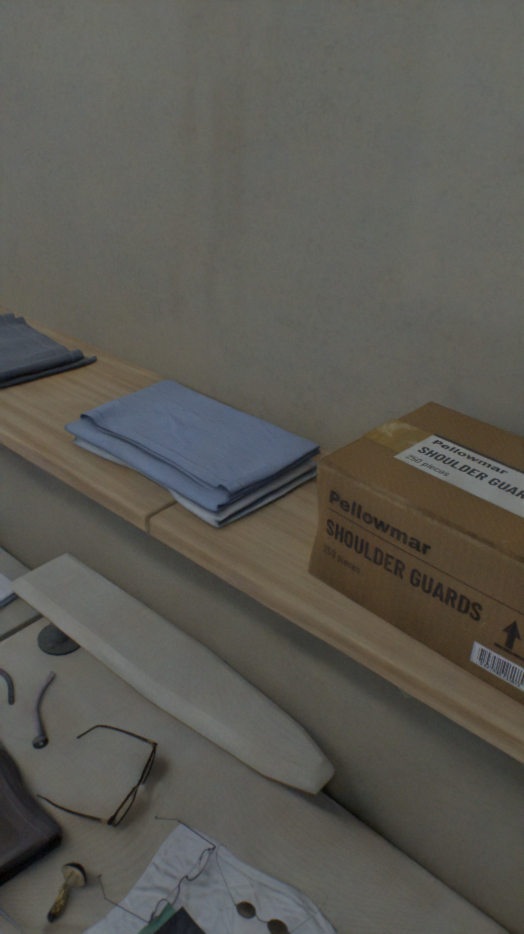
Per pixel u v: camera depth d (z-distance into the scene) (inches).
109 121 36.52
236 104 31.26
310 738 39.89
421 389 30.30
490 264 26.57
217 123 32.26
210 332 37.15
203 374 38.60
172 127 34.01
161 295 38.55
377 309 30.32
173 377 40.26
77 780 43.54
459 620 22.41
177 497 30.00
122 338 41.96
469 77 24.78
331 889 38.76
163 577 48.02
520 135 24.38
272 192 31.66
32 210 43.21
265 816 42.12
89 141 37.97
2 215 45.38
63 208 41.28
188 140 33.67
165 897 38.00
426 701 22.91
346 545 24.77
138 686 42.94
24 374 39.37
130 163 36.60
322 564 26.03
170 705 41.69
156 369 40.96
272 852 40.33
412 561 22.92
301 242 31.60
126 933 36.45
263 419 36.89
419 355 29.80
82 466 32.35
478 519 21.77
